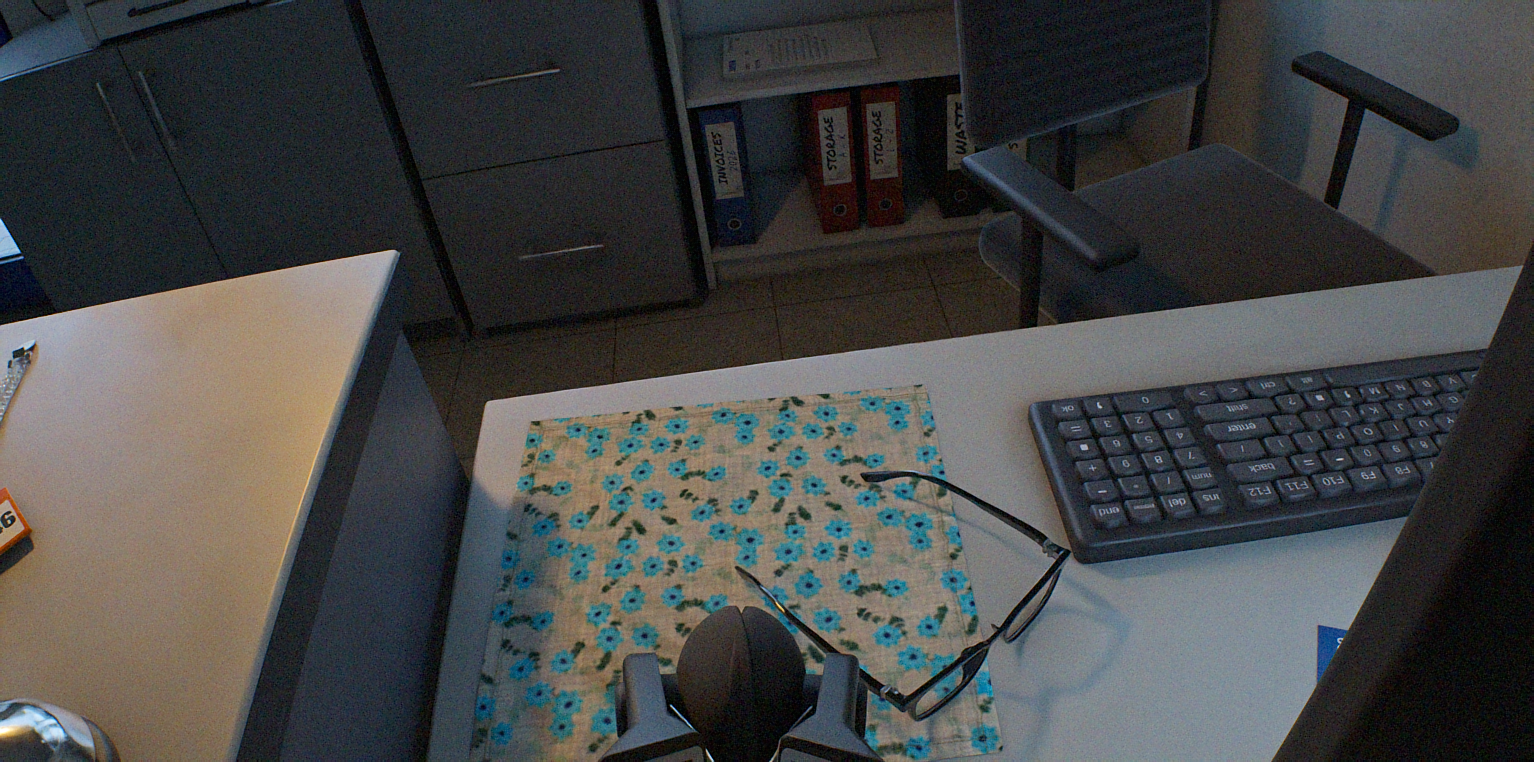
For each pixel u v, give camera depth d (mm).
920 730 502
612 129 1757
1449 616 158
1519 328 129
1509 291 704
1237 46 1725
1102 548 557
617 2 1599
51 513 456
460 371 2003
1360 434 585
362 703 484
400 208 1827
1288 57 1553
